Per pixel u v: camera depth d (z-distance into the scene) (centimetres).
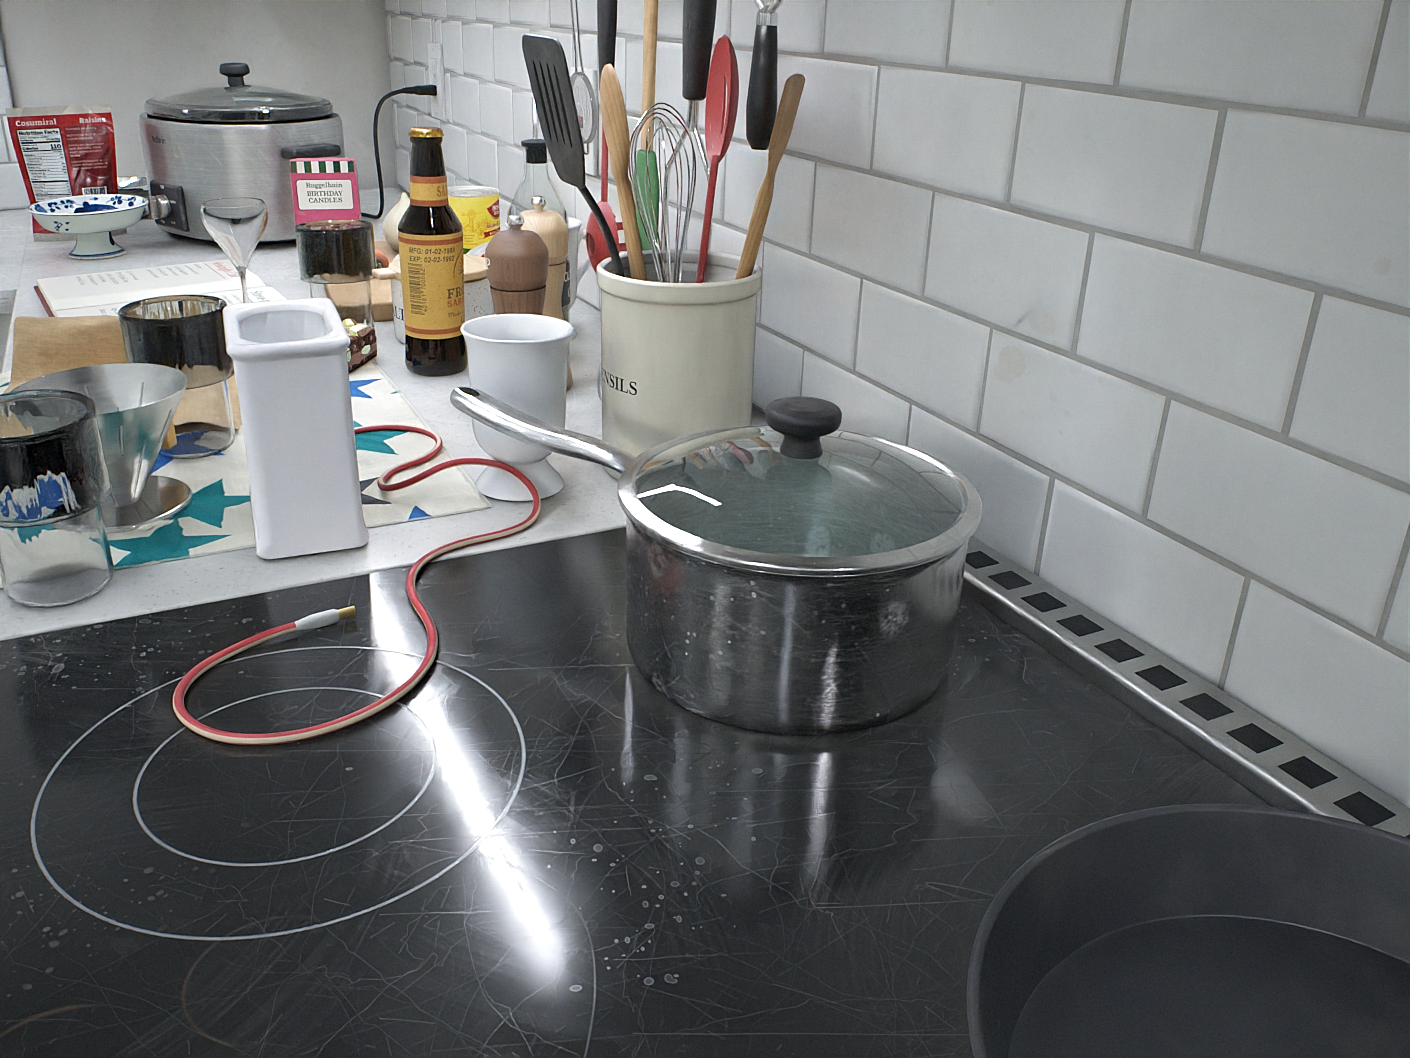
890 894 49.3
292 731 57.8
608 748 58.4
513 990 43.9
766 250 99.8
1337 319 53.5
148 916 46.7
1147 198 62.4
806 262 94.4
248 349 69.8
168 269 146.7
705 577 57.2
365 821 52.6
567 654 66.5
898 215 82.4
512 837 52.0
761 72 83.8
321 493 75.4
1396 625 53.3
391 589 73.0
